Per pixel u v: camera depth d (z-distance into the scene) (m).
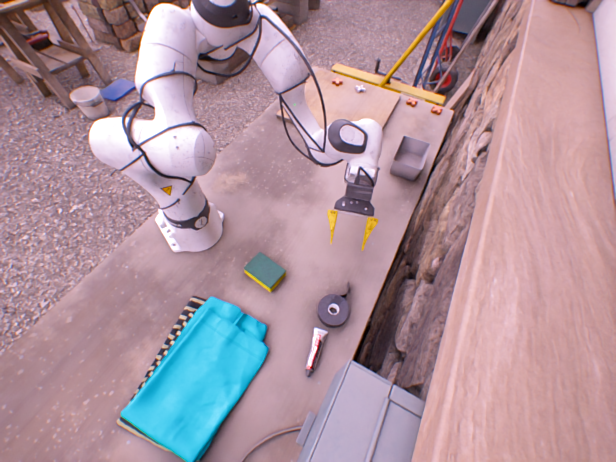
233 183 1.001
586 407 0.263
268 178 1.023
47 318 0.719
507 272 0.339
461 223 0.705
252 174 1.030
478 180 0.724
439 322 0.504
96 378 0.651
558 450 0.244
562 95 0.569
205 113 2.504
